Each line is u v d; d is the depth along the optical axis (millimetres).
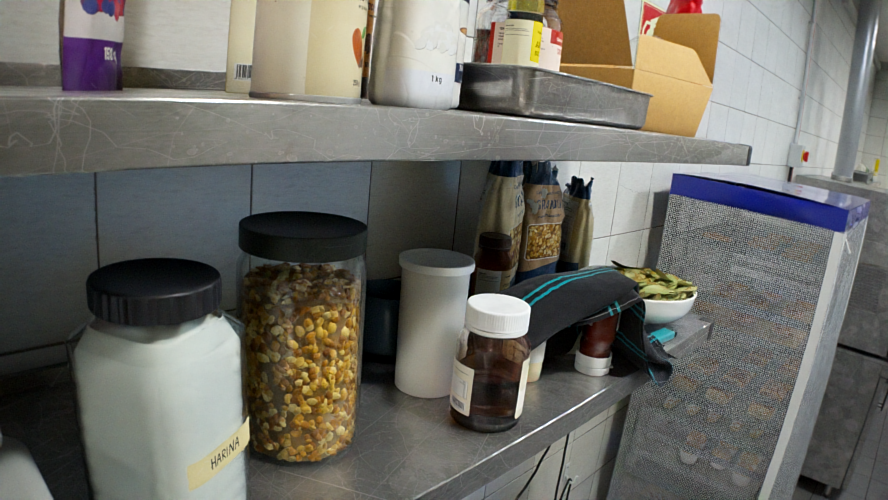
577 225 1130
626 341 803
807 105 3067
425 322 659
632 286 739
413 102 419
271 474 511
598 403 747
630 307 769
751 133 2307
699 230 1754
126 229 643
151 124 269
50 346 604
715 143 846
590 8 749
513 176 936
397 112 385
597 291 729
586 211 1132
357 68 383
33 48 518
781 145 2755
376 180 912
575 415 704
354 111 359
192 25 637
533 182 1060
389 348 769
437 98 436
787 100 2679
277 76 359
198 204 705
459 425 634
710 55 820
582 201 1125
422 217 1007
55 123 235
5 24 493
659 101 768
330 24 356
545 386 746
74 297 613
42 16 516
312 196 831
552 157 531
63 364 597
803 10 2625
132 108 260
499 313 593
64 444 497
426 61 417
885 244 2759
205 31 651
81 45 348
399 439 595
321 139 347
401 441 591
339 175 857
